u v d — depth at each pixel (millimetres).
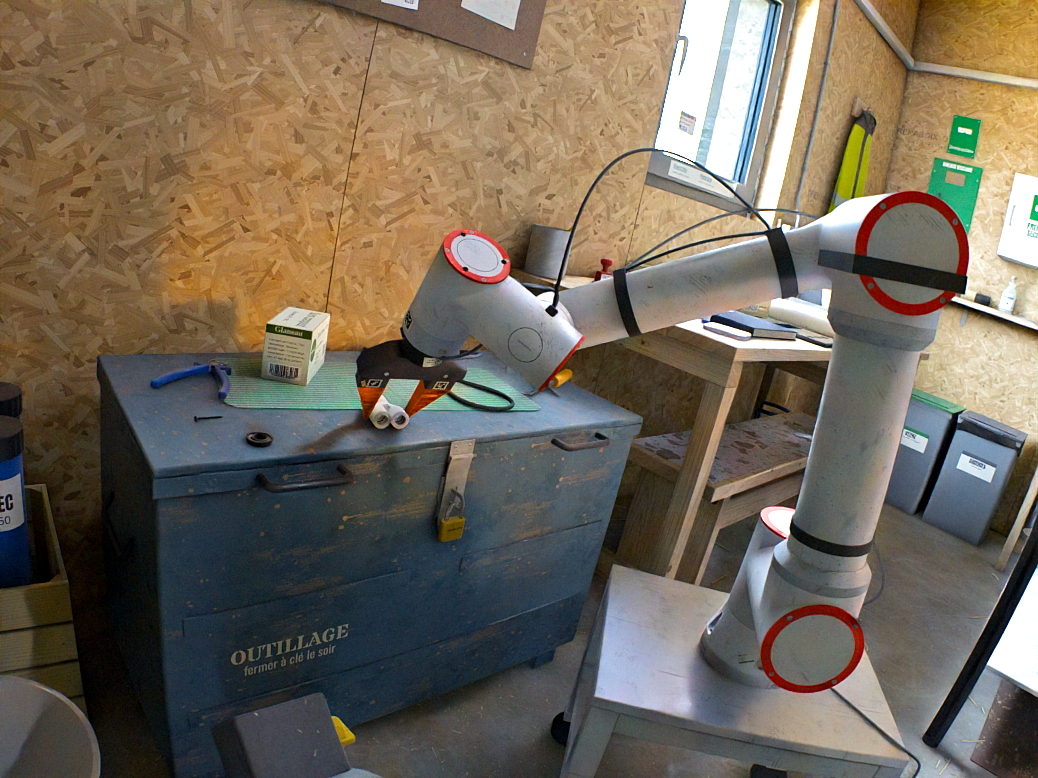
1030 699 1464
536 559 1205
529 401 1201
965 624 1842
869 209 558
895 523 2615
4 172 856
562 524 1220
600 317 791
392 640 1028
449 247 706
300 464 801
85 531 1146
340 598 921
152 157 1015
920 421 2719
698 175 2148
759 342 1328
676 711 754
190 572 750
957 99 2748
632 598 990
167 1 924
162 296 1115
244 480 755
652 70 1721
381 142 1296
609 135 1703
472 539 1069
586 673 1072
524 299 720
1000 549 2539
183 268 1124
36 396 1011
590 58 1566
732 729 736
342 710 1008
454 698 1230
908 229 547
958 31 2683
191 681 797
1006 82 2523
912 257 552
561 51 1501
